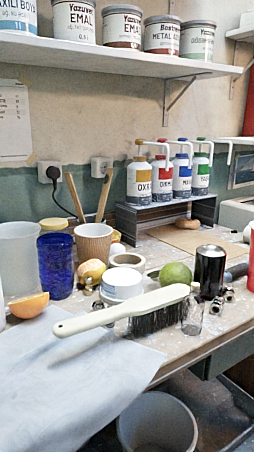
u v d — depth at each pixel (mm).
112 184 1078
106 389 459
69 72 892
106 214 1050
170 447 1025
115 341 563
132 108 1038
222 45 1176
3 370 472
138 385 477
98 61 776
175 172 1050
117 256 861
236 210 1271
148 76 1024
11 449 379
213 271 667
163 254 942
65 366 505
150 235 1091
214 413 1149
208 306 675
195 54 933
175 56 883
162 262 888
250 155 1454
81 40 727
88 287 708
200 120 1221
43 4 807
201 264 674
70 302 689
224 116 1288
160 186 1008
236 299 702
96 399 444
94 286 761
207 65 878
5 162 864
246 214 1236
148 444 1051
